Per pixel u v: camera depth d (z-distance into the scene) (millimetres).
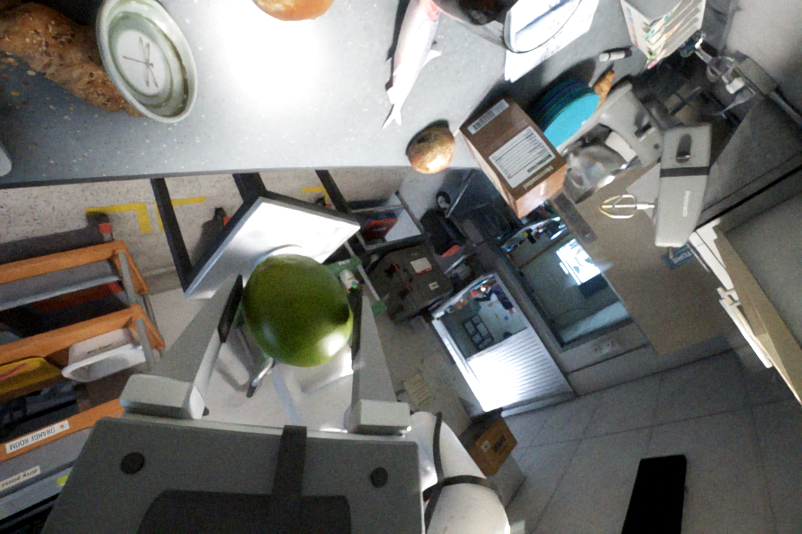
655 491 1388
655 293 1527
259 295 136
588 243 1726
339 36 315
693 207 754
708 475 1347
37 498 956
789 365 197
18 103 203
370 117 454
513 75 509
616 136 1098
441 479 294
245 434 94
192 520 68
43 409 2310
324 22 293
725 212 833
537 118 657
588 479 1898
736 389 1749
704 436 1590
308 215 603
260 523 73
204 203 1526
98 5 187
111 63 175
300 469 89
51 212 1065
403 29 327
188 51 241
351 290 2463
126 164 302
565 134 762
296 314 136
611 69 681
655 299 1533
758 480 1154
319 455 98
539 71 565
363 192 2311
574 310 6992
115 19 182
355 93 399
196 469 83
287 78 327
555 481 2095
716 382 1943
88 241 1282
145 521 64
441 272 2421
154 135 295
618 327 2775
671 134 752
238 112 330
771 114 697
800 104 602
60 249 1223
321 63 333
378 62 373
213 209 1601
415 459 108
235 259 590
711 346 2257
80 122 242
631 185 1492
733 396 1714
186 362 108
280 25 273
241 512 74
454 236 3273
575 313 6973
